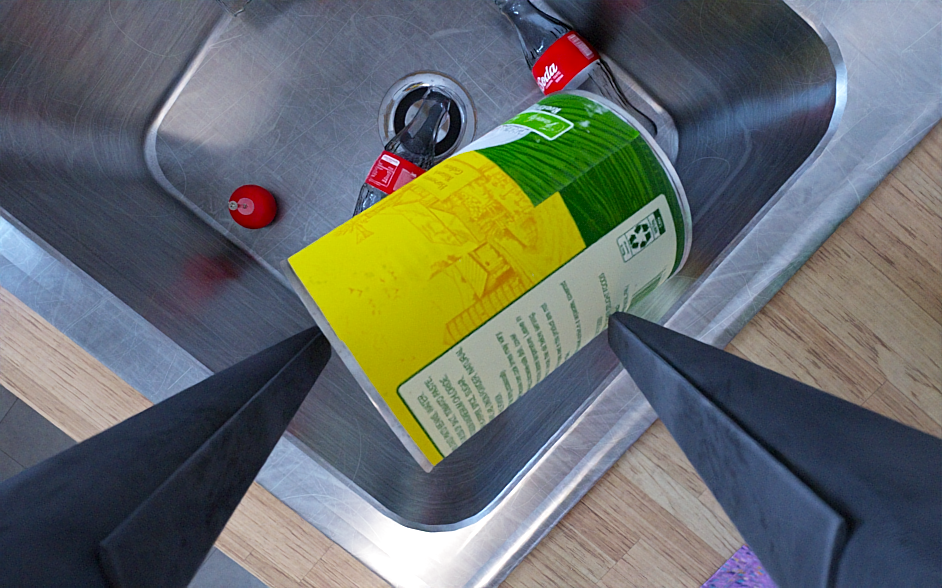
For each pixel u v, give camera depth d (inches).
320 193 17.69
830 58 10.33
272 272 18.09
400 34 16.85
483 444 14.71
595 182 5.05
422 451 4.81
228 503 3.13
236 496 3.23
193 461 2.79
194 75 17.30
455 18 16.71
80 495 2.43
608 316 5.33
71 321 11.51
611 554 11.96
